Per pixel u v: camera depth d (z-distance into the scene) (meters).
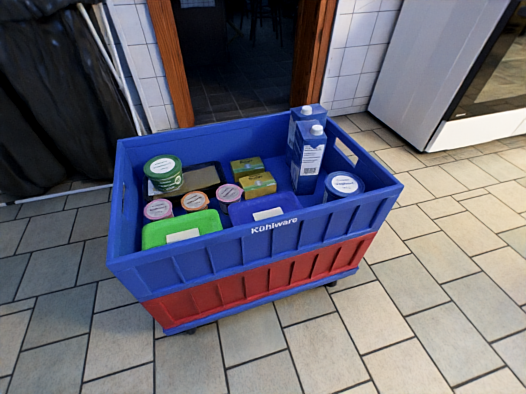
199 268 0.512
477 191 1.243
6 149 1.030
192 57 2.486
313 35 1.400
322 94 1.629
